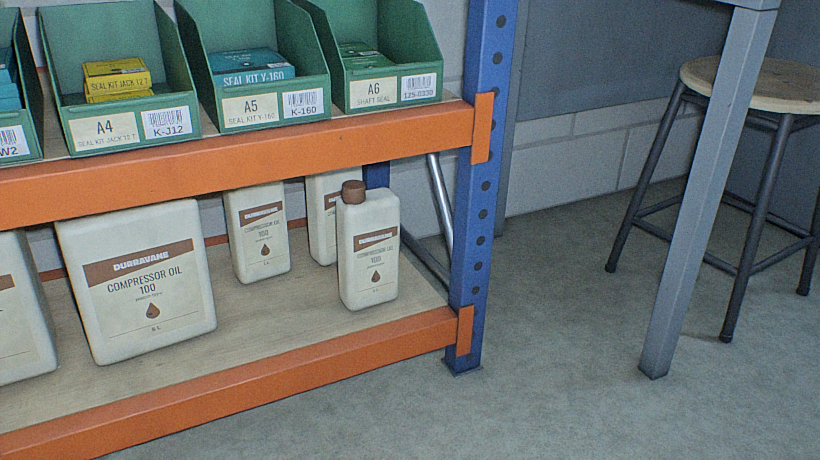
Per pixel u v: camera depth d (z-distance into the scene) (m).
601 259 1.550
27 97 0.713
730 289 1.453
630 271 1.508
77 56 0.909
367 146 0.878
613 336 1.302
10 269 0.872
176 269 0.974
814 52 1.521
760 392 1.174
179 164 0.773
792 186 1.640
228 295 1.159
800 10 1.530
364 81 0.873
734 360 1.247
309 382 1.035
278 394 1.017
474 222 1.032
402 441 1.058
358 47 1.058
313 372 1.028
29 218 0.725
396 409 1.119
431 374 1.196
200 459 1.018
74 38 0.897
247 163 0.811
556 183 1.739
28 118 0.711
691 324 1.341
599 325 1.331
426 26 0.932
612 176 1.827
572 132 1.679
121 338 0.977
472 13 0.889
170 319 1.007
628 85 1.598
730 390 1.177
